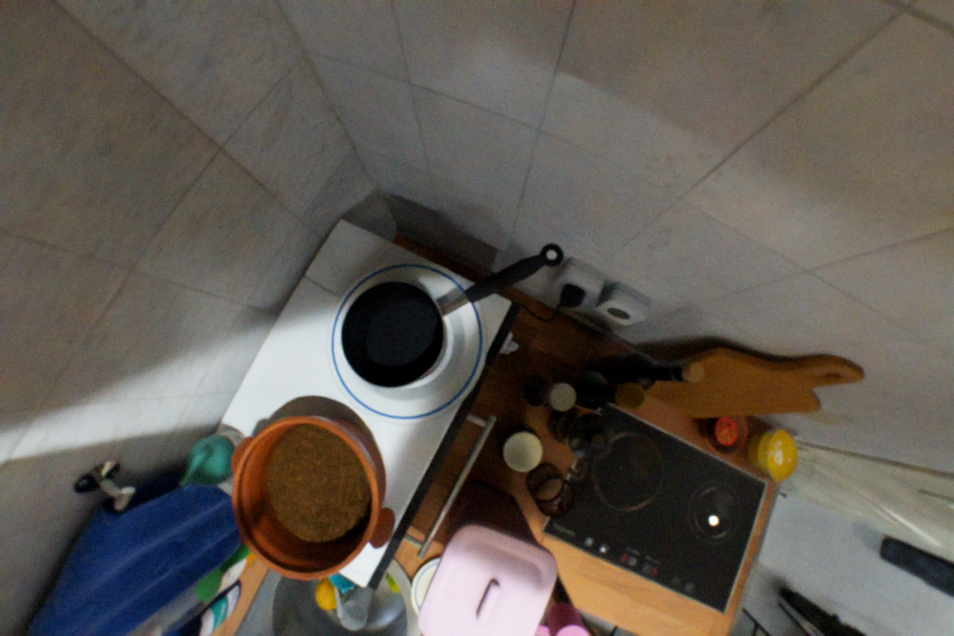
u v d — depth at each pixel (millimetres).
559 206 335
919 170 123
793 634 1215
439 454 358
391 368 367
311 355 379
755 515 566
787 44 114
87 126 155
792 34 110
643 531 563
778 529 1333
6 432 174
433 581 341
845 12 95
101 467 248
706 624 521
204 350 326
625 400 331
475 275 688
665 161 209
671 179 220
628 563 547
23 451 187
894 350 236
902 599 1238
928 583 1190
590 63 171
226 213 280
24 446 187
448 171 377
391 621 637
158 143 196
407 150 372
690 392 521
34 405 185
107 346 221
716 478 585
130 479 288
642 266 355
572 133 231
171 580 341
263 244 347
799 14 103
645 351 630
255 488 303
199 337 312
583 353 651
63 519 232
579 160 255
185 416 334
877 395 311
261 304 390
